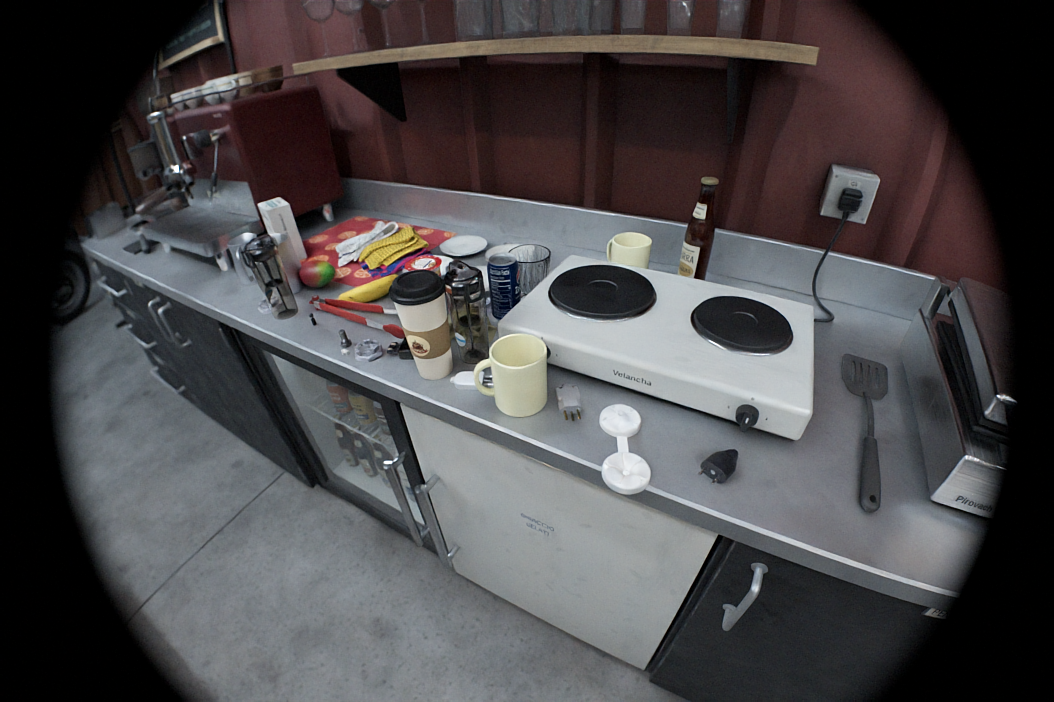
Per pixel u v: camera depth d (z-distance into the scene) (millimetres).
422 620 1214
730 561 559
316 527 1464
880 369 656
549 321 690
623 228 994
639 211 1014
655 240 972
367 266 1003
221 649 1117
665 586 715
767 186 844
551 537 808
